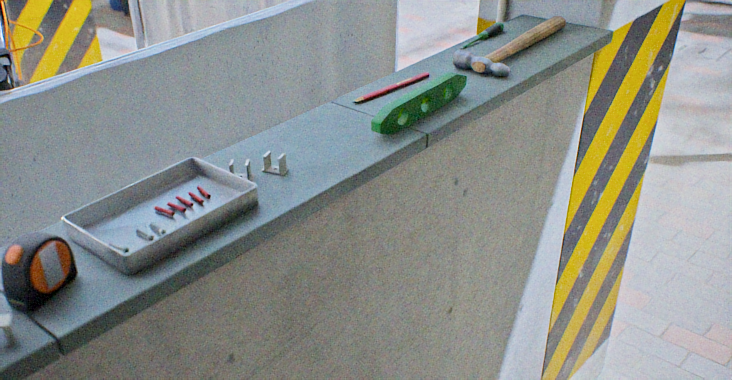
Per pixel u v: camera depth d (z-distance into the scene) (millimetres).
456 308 1415
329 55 1549
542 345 1851
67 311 747
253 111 1438
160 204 919
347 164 998
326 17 1501
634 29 1580
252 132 1457
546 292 1745
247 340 975
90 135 1183
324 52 1530
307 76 1525
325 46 1526
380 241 1133
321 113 1151
